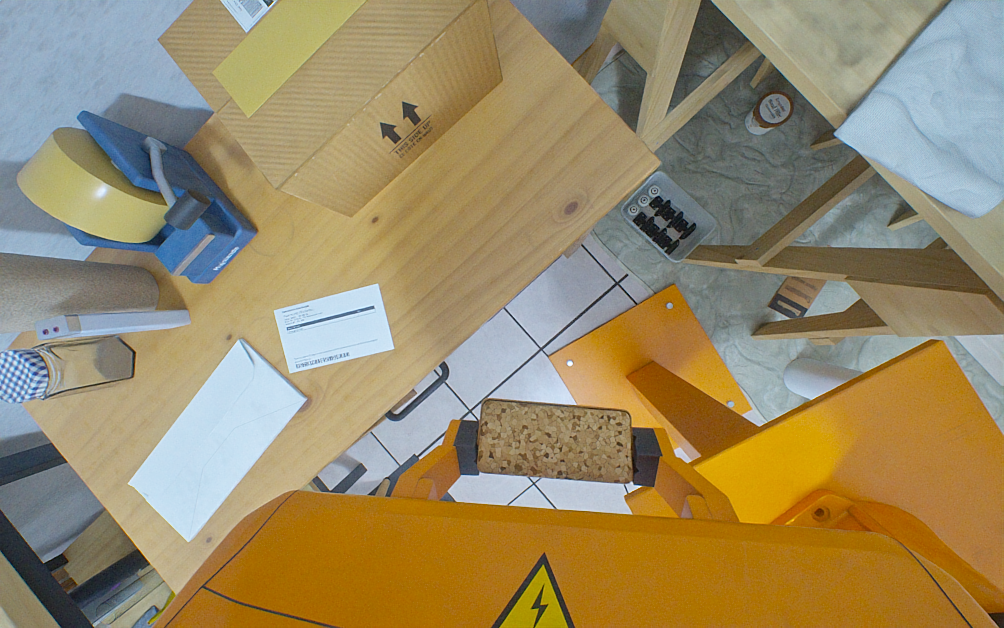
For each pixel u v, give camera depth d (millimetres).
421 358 387
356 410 398
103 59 328
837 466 345
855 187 705
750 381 1065
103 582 903
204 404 413
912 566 88
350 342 394
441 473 141
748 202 1043
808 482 348
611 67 1068
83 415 440
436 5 259
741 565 91
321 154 281
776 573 89
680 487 127
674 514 364
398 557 98
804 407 350
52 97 324
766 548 94
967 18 321
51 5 283
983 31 324
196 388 420
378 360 393
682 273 1073
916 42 331
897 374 335
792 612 82
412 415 1192
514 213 368
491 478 1171
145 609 1089
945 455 334
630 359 1090
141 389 429
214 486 418
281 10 270
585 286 1108
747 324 1059
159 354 423
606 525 103
